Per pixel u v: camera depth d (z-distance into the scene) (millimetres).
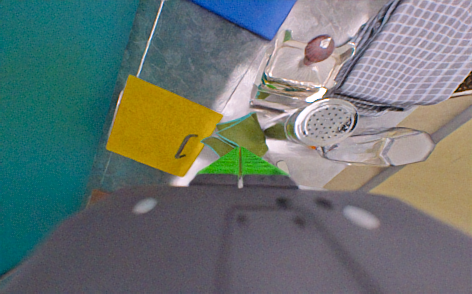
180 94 210
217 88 203
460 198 689
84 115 202
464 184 705
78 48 152
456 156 790
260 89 134
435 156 868
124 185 287
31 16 116
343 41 172
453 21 112
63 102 171
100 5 146
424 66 128
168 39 185
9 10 106
